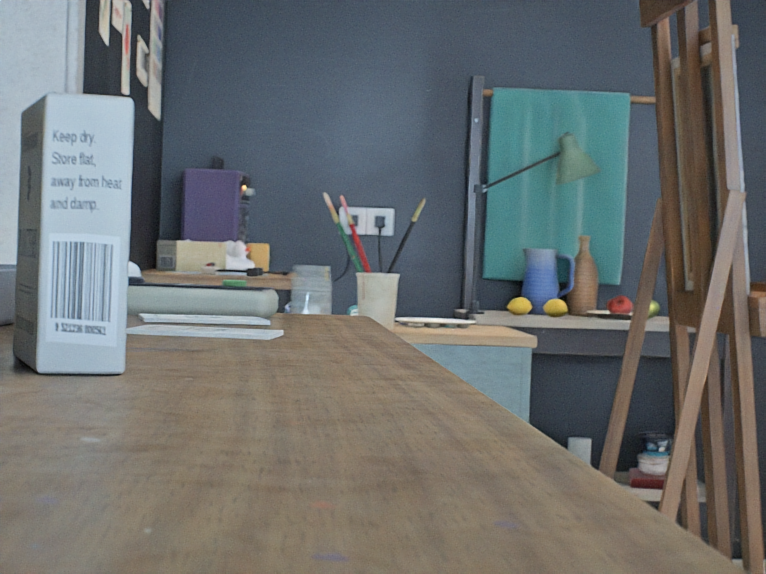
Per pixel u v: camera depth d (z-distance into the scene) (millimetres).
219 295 1135
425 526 301
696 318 3202
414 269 4944
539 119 4905
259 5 4890
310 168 4913
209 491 335
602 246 4926
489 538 291
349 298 4931
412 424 480
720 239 2905
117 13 3317
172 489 335
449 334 3004
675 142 3368
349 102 4917
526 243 4914
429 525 303
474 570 261
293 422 473
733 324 2948
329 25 4907
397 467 383
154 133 4510
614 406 3431
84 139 606
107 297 611
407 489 348
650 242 3428
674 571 267
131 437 422
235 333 897
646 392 5008
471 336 3007
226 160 4893
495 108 4894
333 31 4908
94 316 610
